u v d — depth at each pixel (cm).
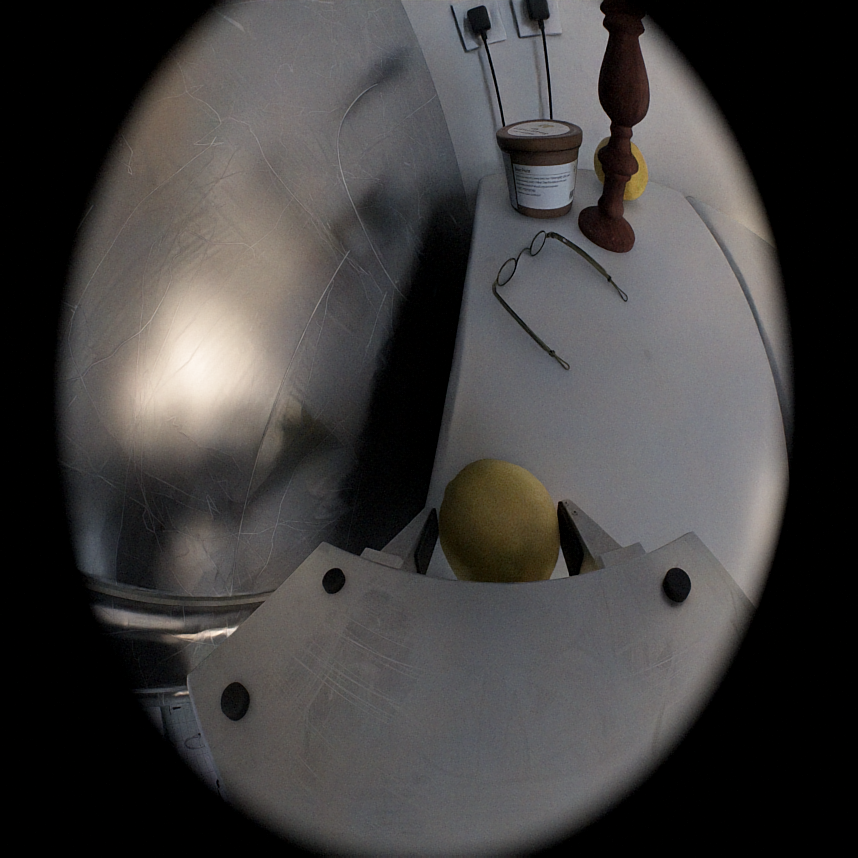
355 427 13.3
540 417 12.1
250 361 6.6
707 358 5.1
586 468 9.6
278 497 8.0
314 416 10.2
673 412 6.8
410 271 18.2
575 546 5.1
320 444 10.6
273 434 7.9
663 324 8.3
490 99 20.3
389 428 17.2
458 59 15.1
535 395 12.7
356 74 7.0
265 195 5.5
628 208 12.2
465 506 7.8
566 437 10.9
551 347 13.2
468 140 28.9
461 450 14.0
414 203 17.5
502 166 31.4
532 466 11.4
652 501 6.5
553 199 14.9
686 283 7.0
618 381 9.9
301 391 9.3
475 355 16.0
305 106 5.3
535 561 5.5
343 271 11.0
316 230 8.7
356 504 13.7
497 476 7.9
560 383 12.1
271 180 5.5
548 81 12.3
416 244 18.7
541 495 6.8
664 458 6.6
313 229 8.5
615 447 9.0
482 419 14.0
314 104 5.7
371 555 6.3
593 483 9.1
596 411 10.3
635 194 10.1
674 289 7.9
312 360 9.8
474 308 17.6
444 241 25.7
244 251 5.4
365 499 14.6
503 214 20.6
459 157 32.8
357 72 7.0
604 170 8.7
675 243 7.9
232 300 5.4
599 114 12.2
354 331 12.5
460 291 34.1
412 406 20.7
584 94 11.1
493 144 28.0
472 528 7.1
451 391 16.1
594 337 11.6
